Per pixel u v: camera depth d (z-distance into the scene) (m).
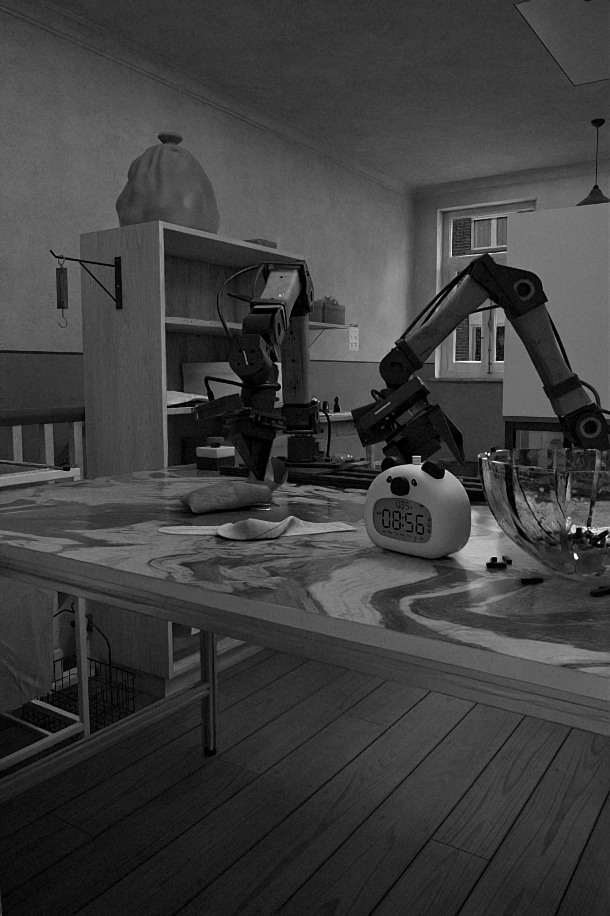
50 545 0.987
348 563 0.893
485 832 1.644
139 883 1.477
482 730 2.124
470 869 1.518
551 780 1.856
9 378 3.317
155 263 2.163
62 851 1.576
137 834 1.638
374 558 0.917
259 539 1.024
